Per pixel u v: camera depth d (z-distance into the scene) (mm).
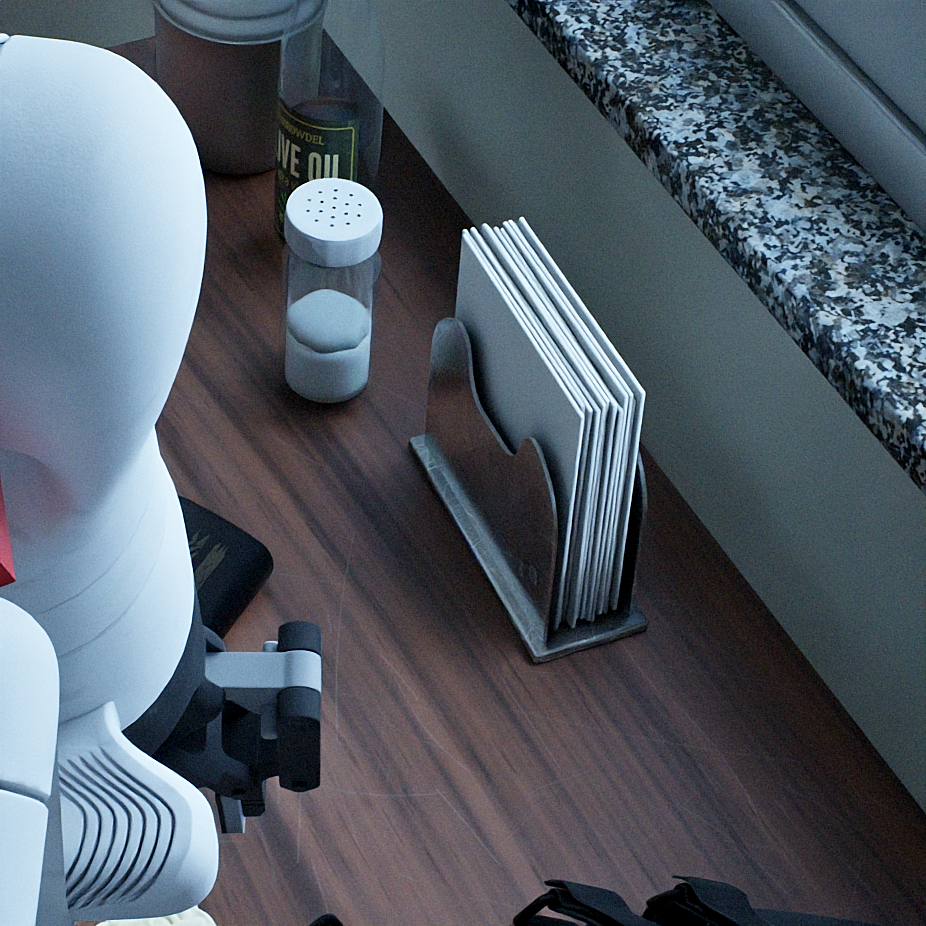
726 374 1203
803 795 1041
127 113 467
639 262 1254
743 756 1053
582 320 1065
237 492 1140
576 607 1082
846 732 1067
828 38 1150
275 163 1236
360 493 1146
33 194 457
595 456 1037
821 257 1088
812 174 1130
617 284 1280
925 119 1095
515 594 1099
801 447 1158
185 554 626
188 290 479
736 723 1066
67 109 463
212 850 608
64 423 474
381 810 1018
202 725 698
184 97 1275
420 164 1323
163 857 603
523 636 1085
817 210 1111
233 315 1226
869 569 1129
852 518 1133
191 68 1262
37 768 465
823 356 1058
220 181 1299
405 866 999
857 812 1037
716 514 1242
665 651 1092
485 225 1097
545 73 1297
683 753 1052
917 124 1101
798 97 1168
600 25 1200
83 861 602
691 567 1129
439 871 998
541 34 1217
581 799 1030
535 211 1342
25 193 457
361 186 1153
